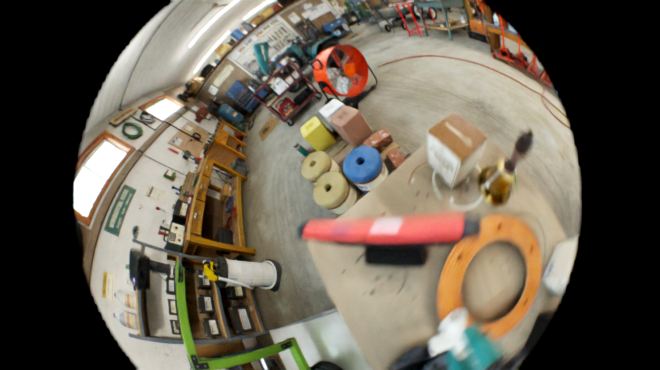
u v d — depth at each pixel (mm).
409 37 1613
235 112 4253
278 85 1724
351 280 312
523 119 419
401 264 241
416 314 210
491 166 199
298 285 1241
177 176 1803
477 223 92
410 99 1213
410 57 1396
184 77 2835
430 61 1185
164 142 1732
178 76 2341
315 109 2110
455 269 189
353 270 318
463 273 177
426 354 144
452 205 242
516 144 88
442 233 108
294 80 1859
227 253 1703
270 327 1234
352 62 1320
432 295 209
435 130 203
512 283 109
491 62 584
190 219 1174
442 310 173
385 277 275
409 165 323
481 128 731
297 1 2009
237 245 1655
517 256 120
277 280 1367
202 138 2886
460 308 154
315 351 416
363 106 1547
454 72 950
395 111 1274
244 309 1277
